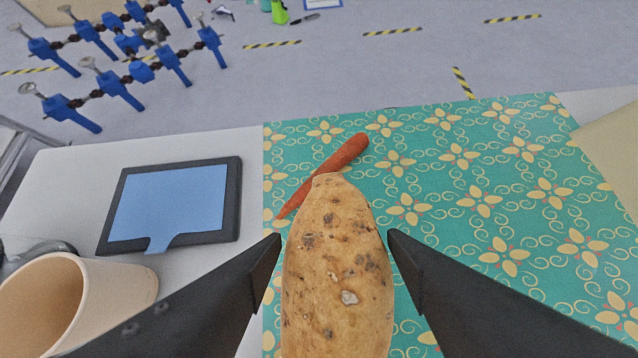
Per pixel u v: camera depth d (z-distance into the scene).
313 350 0.070
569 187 0.268
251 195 0.283
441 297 0.052
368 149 0.304
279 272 0.241
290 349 0.076
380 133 0.315
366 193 0.276
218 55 1.606
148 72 1.359
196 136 0.328
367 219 0.095
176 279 0.243
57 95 1.260
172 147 0.321
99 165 0.313
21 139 1.229
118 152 0.322
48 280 0.187
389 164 0.293
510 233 0.248
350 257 0.081
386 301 0.079
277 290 0.233
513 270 0.232
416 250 0.073
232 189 0.273
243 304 0.062
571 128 0.304
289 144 0.314
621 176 0.257
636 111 0.238
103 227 0.259
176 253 0.255
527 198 0.265
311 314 0.074
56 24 2.049
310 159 0.301
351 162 0.296
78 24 1.539
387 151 0.301
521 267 0.233
